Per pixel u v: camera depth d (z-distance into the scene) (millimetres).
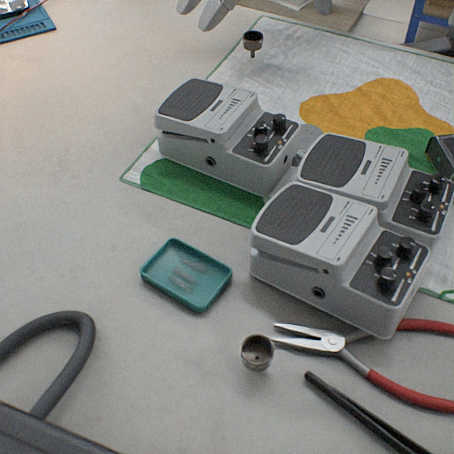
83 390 378
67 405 371
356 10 2098
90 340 385
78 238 462
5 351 387
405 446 343
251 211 479
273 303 421
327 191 430
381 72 608
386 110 566
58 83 600
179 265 442
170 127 489
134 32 664
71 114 566
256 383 380
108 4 706
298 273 399
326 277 384
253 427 361
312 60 623
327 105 572
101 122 558
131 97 584
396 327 395
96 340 402
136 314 415
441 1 1946
